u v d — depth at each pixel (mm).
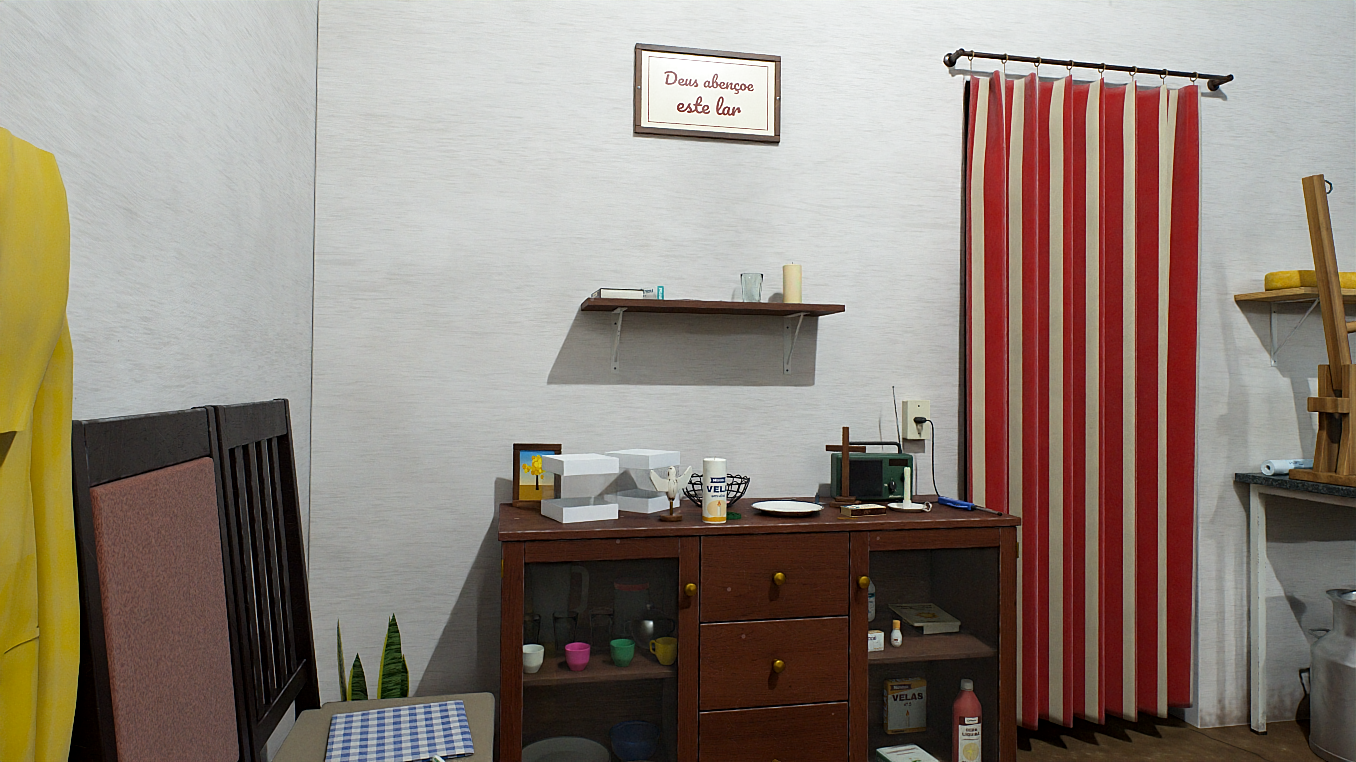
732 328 2434
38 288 692
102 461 919
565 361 2335
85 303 1020
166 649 1025
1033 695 2500
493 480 2290
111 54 1079
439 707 1689
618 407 2363
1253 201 2805
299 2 2032
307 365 2161
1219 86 2785
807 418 2476
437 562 2257
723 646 1956
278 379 1888
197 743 1094
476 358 2286
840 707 2012
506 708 1854
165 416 1098
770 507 2201
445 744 1522
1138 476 2662
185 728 1061
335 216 2219
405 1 2264
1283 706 2797
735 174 2443
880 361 2525
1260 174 2813
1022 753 2535
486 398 2290
